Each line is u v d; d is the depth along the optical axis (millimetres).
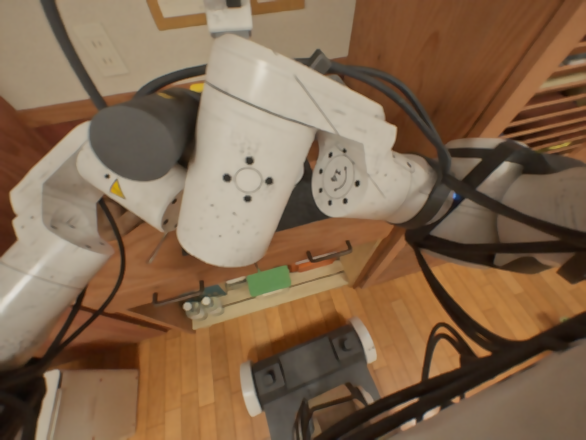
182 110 135
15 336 193
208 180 125
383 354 1184
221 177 122
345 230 665
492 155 225
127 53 647
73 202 239
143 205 218
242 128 110
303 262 1274
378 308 1301
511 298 1315
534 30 314
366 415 124
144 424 1059
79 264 211
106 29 597
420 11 475
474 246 215
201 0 596
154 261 603
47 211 208
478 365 117
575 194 180
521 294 1325
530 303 1298
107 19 583
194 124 150
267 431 1037
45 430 698
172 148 109
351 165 182
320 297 1339
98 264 227
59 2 540
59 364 1138
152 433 1042
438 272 1402
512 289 1341
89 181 233
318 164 214
